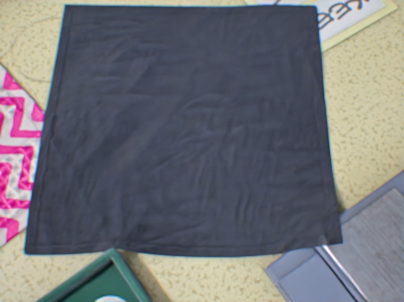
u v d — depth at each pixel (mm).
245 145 337
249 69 363
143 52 369
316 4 386
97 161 331
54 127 341
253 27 377
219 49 370
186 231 312
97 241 307
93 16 383
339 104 351
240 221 315
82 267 304
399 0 390
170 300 296
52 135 338
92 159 331
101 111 349
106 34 376
